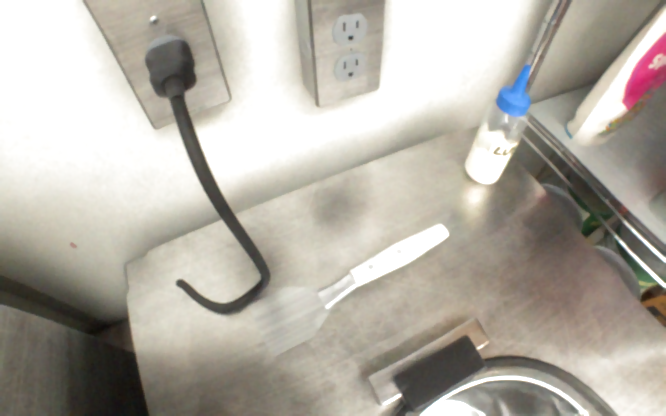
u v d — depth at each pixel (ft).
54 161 0.842
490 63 1.384
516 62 1.453
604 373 0.856
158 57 0.622
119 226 1.185
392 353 0.959
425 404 0.786
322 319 1.022
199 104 0.825
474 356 0.846
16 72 0.631
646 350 0.883
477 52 1.291
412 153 1.404
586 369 0.869
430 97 1.413
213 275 1.124
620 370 0.856
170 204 1.235
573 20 1.361
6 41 0.584
